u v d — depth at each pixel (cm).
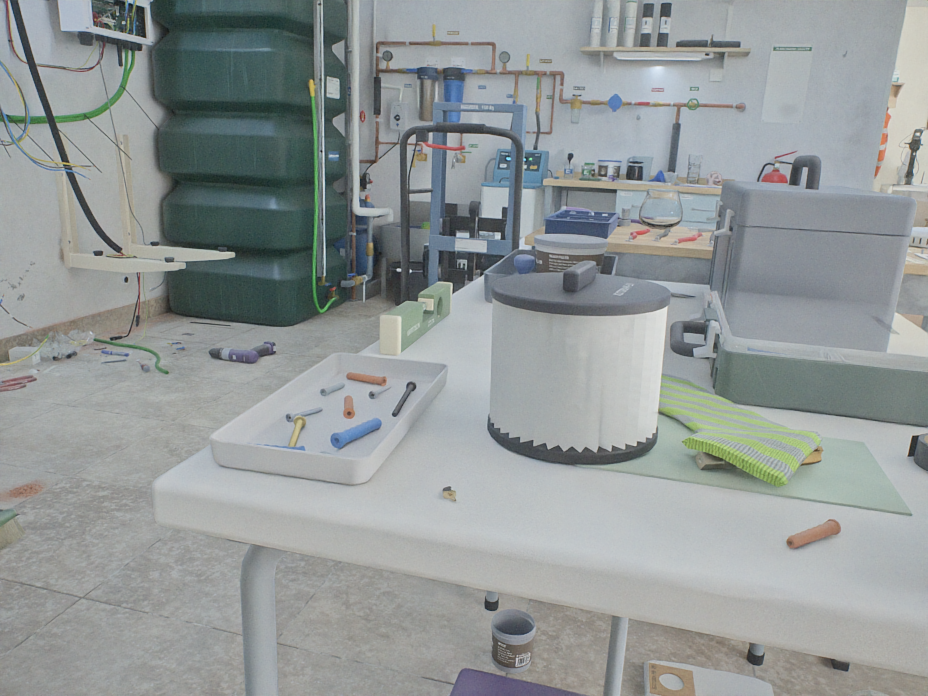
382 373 68.9
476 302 106.3
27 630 140.0
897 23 382.8
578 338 50.2
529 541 41.5
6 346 301.2
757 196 87.6
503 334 52.8
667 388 67.8
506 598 156.6
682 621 39.4
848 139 402.3
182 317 389.3
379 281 470.8
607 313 48.6
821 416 64.3
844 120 400.5
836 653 37.5
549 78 436.3
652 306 50.0
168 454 220.4
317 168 368.9
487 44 432.0
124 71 326.8
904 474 52.9
